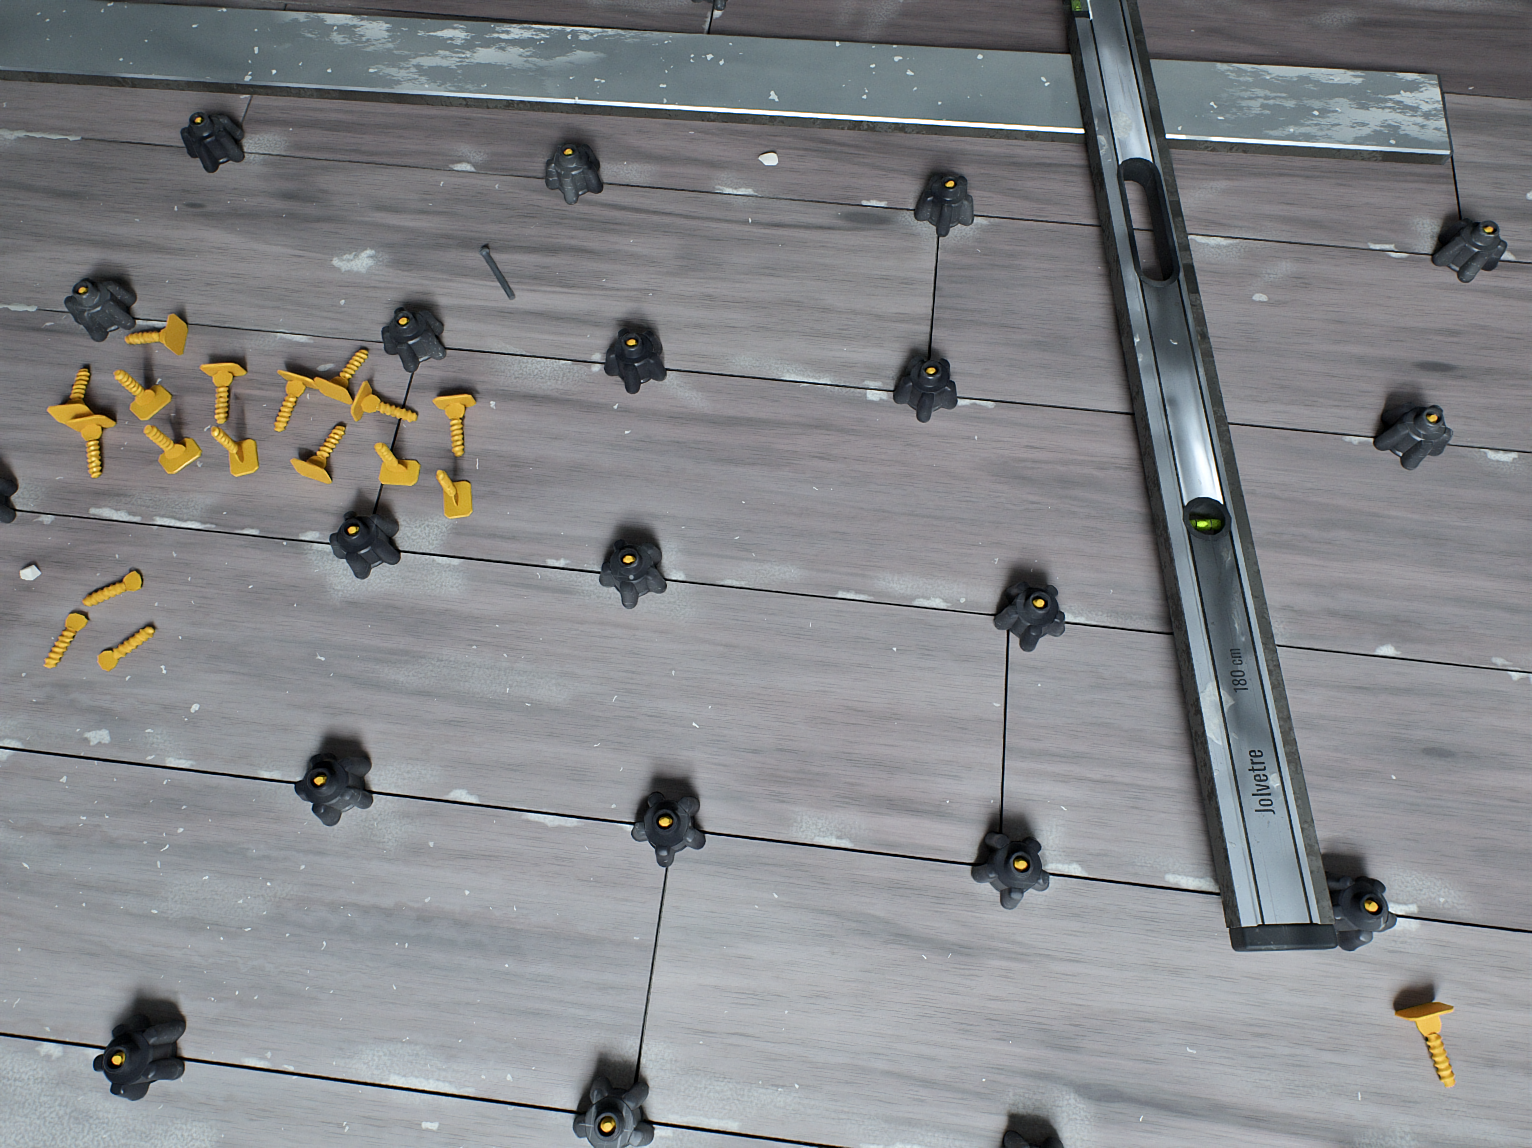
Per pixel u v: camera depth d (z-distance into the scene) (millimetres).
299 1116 728
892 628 848
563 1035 744
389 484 900
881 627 848
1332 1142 713
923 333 946
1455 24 1068
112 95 1060
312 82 1038
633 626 851
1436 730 812
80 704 835
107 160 1030
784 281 968
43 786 812
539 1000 752
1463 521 874
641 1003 750
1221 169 1007
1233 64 1030
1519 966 751
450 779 809
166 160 1029
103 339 954
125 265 985
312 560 876
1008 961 757
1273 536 871
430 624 854
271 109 1050
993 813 794
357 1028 747
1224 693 769
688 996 752
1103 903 770
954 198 961
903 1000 749
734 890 777
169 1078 728
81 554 881
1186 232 924
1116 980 751
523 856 788
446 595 863
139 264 985
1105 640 841
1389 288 956
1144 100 983
